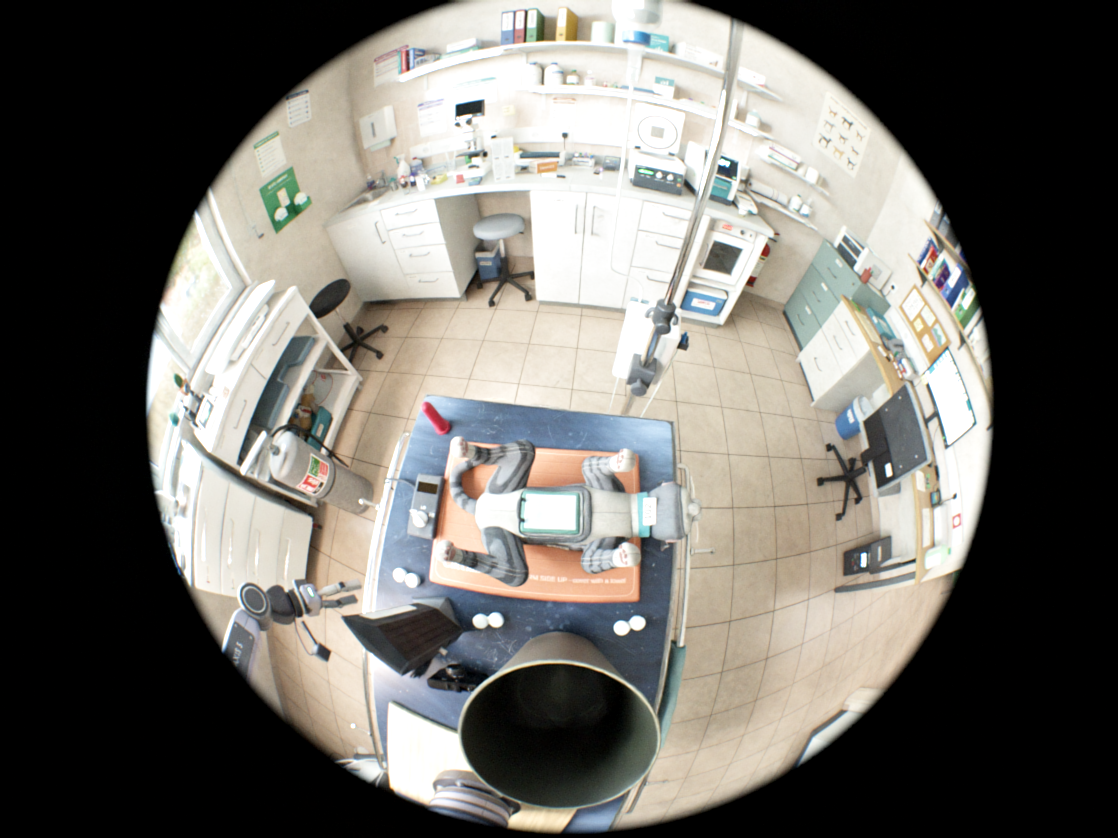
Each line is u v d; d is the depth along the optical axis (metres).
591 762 0.152
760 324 1.969
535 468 0.559
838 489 1.284
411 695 0.300
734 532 1.201
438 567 0.450
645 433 0.623
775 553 1.128
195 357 0.401
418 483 0.513
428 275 1.620
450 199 1.302
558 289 1.691
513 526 0.423
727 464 1.382
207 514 0.299
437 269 1.579
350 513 1.153
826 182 0.927
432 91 0.792
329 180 0.959
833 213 1.114
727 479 1.340
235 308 0.614
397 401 1.495
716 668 0.842
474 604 0.434
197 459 0.306
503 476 0.452
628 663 0.384
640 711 0.182
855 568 0.892
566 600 0.439
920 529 0.424
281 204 0.665
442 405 0.638
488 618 0.415
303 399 1.146
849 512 1.196
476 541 0.482
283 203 0.676
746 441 1.451
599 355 1.699
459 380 1.578
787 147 0.862
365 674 0.323
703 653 0.898
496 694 0.246
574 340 1.751
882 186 0.574
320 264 1.243
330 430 1.250
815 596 0.961
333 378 1.422
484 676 0.347
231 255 0.478
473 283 2.030
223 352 0.551
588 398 1.549
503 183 1.086
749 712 0.631
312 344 1.088
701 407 1.550
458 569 0.452
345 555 1.037
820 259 1.430
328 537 1.064
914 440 0.562
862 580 0.926
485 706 0.200
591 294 1.700
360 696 0.600
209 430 0.410
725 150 1.085
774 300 2.053
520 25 0.346
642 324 0.596
